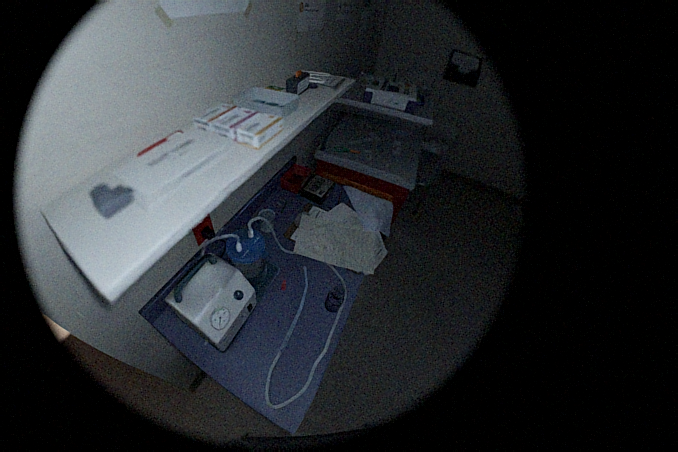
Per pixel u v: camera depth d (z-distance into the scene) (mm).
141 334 649
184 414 1063
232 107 527
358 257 821
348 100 1099
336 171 1322
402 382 1168
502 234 1962
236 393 523
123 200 315
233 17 529
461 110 2167
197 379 1167
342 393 1156
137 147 450
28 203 300
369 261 810
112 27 319
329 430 1009
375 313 1502
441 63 2034
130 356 628
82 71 310
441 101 2236
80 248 267
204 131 451
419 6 1835
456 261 1778
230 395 1156
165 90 456
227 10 501
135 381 1169
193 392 1157
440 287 1615
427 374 1179
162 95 455
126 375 1188
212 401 1128
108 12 300
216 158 408
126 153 433
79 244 272
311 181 1084
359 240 879
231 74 604
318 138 1480
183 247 693
